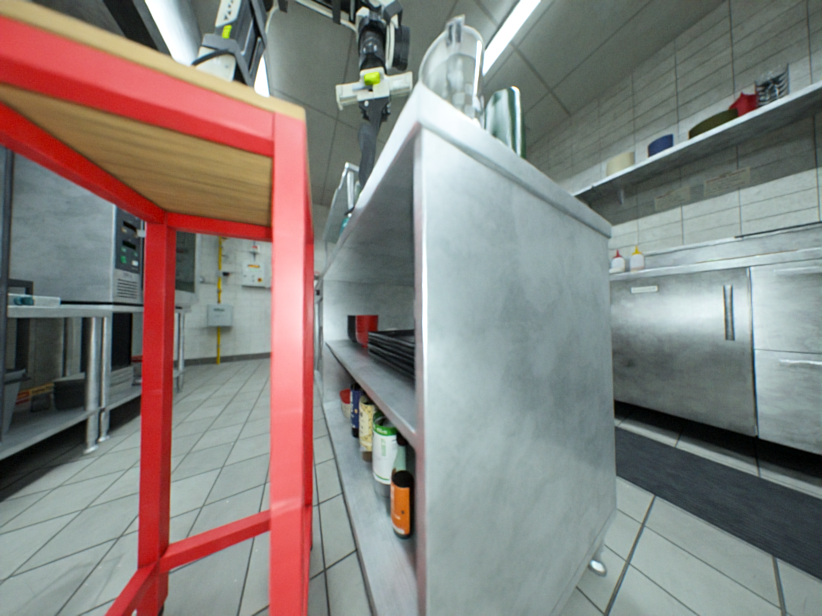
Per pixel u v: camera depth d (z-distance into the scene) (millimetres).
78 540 580
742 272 854
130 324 2339
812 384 736
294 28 1325
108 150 280
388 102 424
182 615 433
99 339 984
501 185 276
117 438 1063
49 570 511
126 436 1080
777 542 560
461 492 222
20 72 163
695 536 580
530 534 292
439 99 213
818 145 999
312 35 1359
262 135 223
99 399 1026
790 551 538
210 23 1300
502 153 271
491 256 261
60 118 234
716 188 1244
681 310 990
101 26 938
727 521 617
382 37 414
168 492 448
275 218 224
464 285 233
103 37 173
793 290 766
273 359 220
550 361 338
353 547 558
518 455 281
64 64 165
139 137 260
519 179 293
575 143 1886
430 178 210
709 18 1269
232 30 335
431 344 205
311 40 1383
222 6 331
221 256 2759
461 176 235
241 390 1732
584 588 472
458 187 232
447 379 215
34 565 522
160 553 426
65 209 970
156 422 424
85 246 998
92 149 278
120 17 947
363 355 684
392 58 433
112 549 557
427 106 204
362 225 435
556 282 357
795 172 1046
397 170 269
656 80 1457
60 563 526
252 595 463
